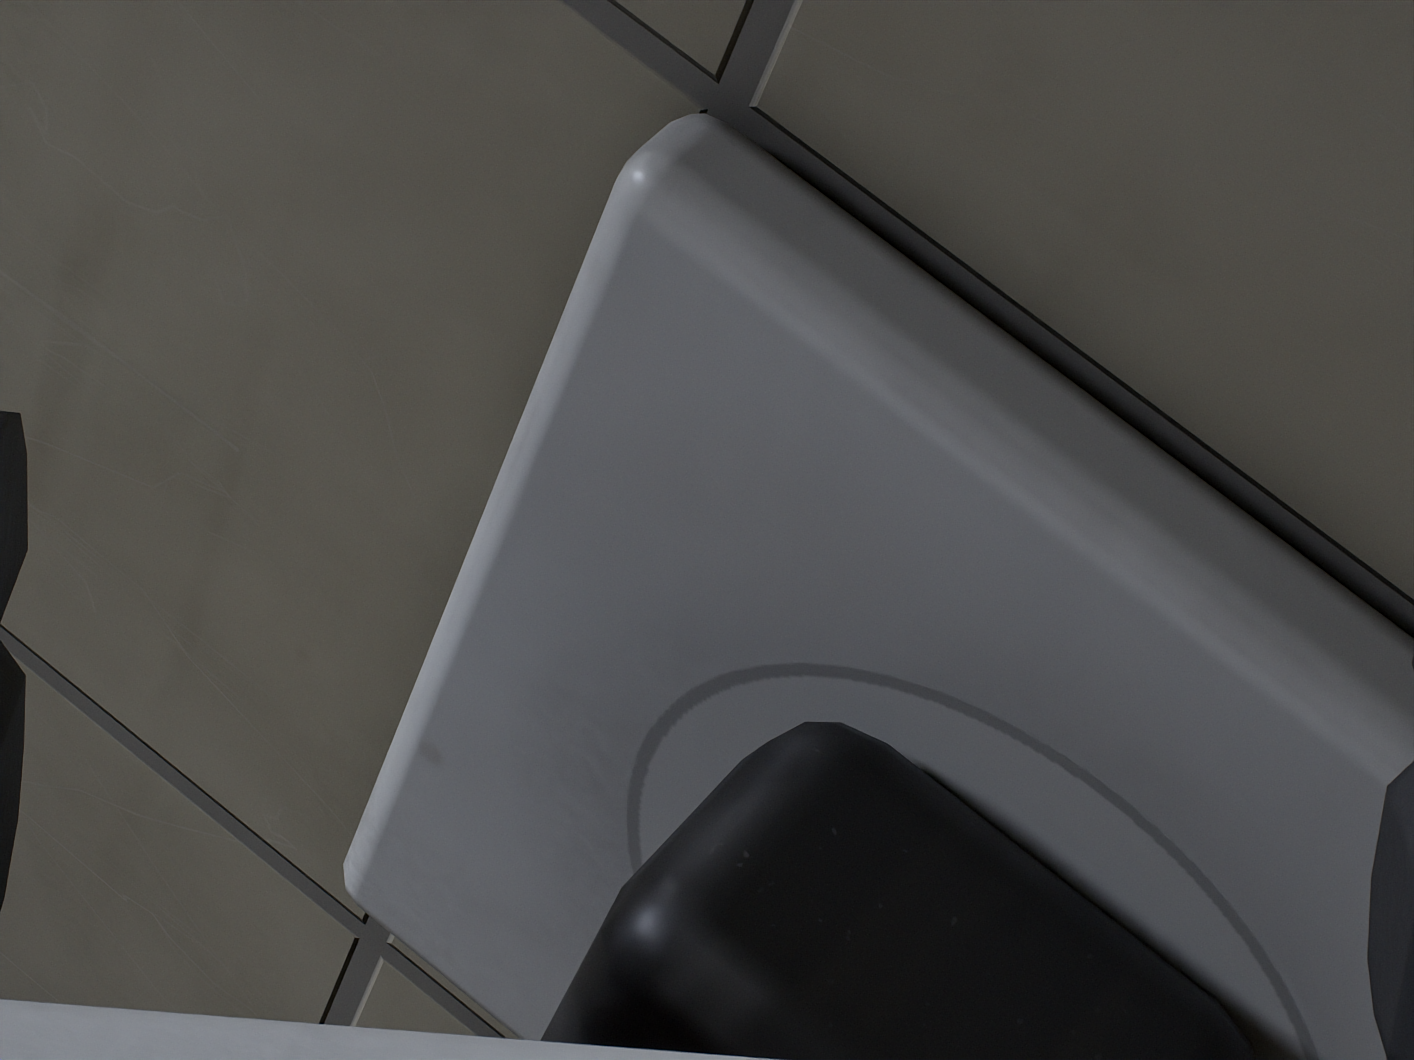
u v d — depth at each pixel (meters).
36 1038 0.062
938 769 0.208
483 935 0.249
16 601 0.280
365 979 0.283
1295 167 0.179
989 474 0.191
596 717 0.226
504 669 0.229
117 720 0.282
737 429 0.201
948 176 0.193
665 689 0.219
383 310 0.230
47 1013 0.063
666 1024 0.195
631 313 0.200
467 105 0.213
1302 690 0.187
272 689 0.266
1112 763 0.199
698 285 0.196
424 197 0.221
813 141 0.198
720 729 0.218
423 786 0.243
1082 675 0.196
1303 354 0.186
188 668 0.271
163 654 0.272
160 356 0.248
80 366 0.255
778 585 0.207
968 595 0.197
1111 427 0.192
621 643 0.219
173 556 0.263
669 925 0.195
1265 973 0.201
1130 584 0.189
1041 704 0.199
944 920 0.198
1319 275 0.182
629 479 0.209
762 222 0.194
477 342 0.226
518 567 0.221
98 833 0.295
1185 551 0.189
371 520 0.245
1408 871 0.113
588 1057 0.063
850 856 0.199
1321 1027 0.201
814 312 0.193
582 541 0.216
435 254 0.223
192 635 0.268
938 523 0.195
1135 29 0.179
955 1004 0.195
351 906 0.278
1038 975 0.198
